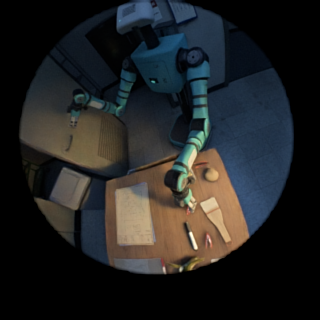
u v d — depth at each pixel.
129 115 2.325
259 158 1.172
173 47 0.509
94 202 1.213
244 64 1.801
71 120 0.713
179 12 0.895
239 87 1.651
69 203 1.012
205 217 0.540
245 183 1.130
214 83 1.684
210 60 1.379
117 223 0.688
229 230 0.474
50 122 0.890
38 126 0.782
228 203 0.529
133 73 0.795
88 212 1.696
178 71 0.585
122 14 0.424
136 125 2.124
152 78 0.708
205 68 0.505
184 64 0.569
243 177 1.163
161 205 0.647
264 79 1.535
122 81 0.799
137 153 1.837
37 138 0.751
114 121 1.859
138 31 1.019
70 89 1.204
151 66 0.624
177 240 0.537
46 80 0.934
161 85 0.728
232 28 2.260
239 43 2.084
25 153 2.290
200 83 0.528
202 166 0.657
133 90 2.561
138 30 1.011
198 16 0.961
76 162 1.013
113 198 0.781
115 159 1.551
